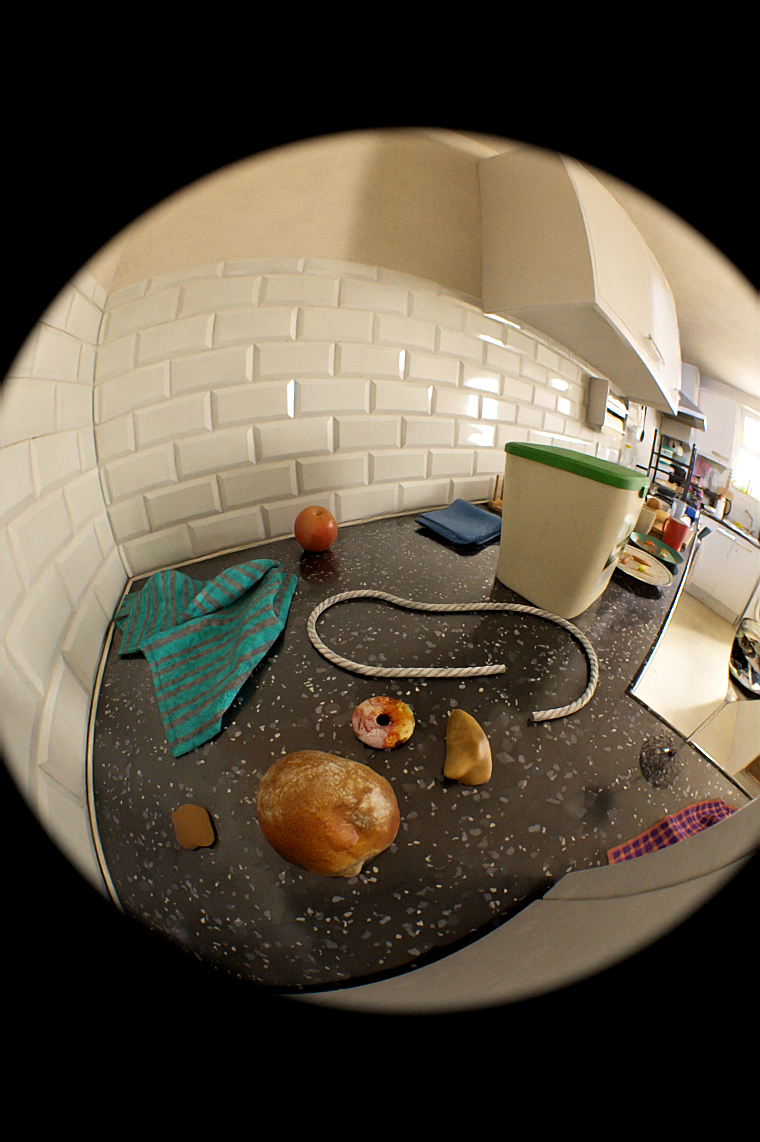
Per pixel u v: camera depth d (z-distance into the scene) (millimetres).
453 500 756
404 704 249
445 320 479
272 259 240
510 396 684
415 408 568
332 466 539
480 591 427
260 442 439
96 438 236
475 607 382
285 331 350
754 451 1200
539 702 257
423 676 285
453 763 189
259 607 313
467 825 154
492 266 402
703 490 1960
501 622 367
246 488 464
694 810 97
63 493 163
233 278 231
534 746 214
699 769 136
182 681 235
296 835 105
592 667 284
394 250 328
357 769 157
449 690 274
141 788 119
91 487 241
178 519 409
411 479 658
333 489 568
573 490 290
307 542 472
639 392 902
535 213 204
